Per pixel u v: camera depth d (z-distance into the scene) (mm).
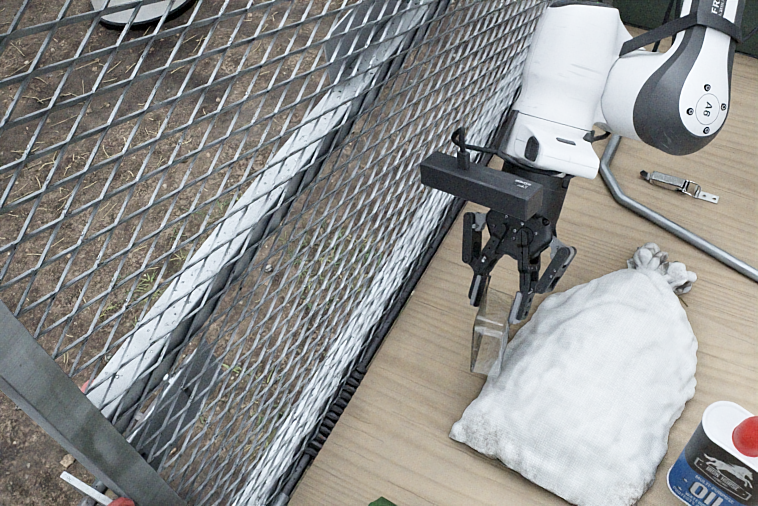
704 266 1042
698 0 696
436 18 824
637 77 738
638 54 770
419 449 914
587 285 942
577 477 834
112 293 1775
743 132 1195
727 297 1009
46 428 505
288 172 670
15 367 429
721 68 708
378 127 2049
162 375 583
